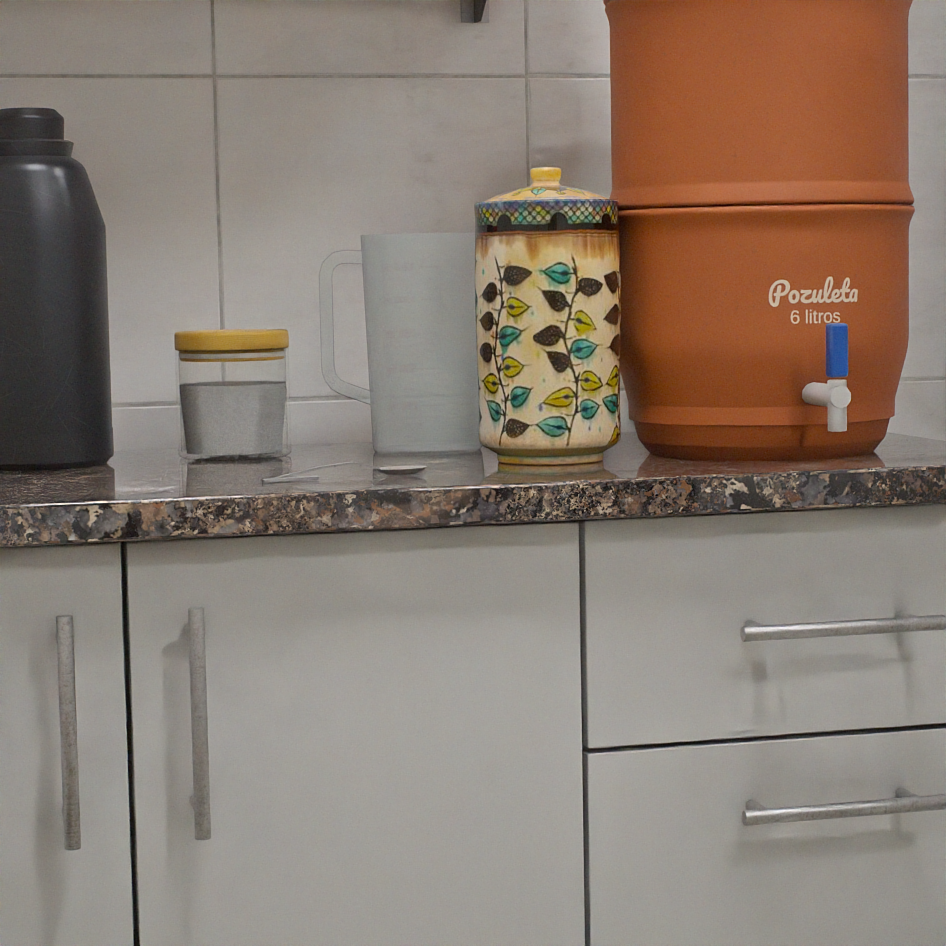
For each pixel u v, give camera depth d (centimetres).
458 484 174.1
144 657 171.0
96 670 170.2
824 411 188.1
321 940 176.1
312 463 195.7
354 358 220.5
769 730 183.6
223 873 173.8
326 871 175.7
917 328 234.3
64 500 167.6
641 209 190.0
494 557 176.9
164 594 170.9
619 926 181.9
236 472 188.3
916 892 187.9
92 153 212.9
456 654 176.8
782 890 185.0
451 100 220.7
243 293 217.4
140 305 215.2
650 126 188.7
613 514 176.3
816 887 185.7
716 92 184.7
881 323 189.2
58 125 195.9
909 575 185.4
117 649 170.4
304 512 170.4
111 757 171.0
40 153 194.3
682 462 189.6
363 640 174.9
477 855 178.5
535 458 189.4
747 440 188.5
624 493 176.3
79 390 194.7
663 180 188.1
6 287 192.2
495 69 221.5
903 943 188.0
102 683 170.4
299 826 174.9
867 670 185.2
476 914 178.9
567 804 180.0
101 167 213.2
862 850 186.4
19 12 210.3
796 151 184.4
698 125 185.7
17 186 192.4
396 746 176.2
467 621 176.8
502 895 179.3
